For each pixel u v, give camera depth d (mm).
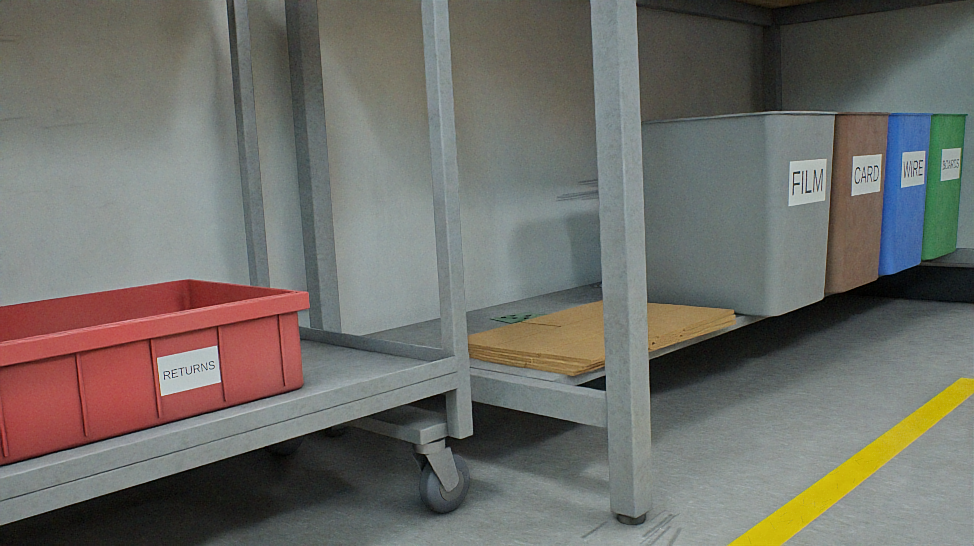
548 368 1265
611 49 1029
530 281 2011
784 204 1536
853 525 1063
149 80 1349
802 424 1465
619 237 1057
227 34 1439
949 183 2206
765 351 2003
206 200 1430
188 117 1399
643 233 1075
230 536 1141
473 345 1384
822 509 1116
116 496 1306
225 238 1458
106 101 1303
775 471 1261
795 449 1346
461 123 1830
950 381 1661
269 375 1043
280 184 1528
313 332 1375
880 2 2408
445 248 1110
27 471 757
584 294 1948
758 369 1845
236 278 1477
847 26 2564
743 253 1577
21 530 1188
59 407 869
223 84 1439
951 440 1337
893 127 1902
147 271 1364
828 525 1069
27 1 1213
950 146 2184
